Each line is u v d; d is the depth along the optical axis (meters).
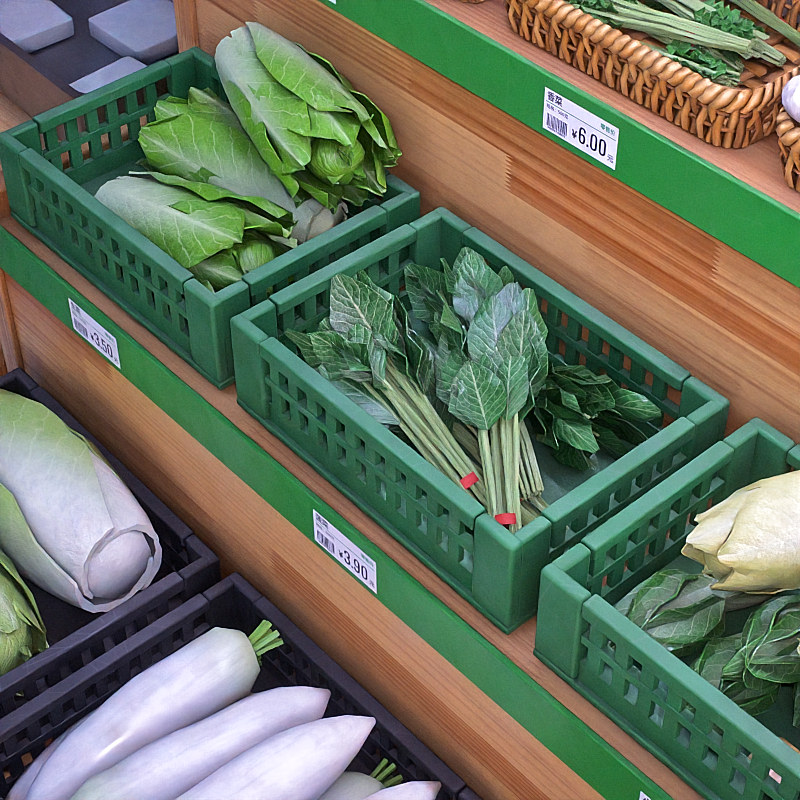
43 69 1.761
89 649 1.520
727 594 1.173
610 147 1.220
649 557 1.214
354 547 1.277
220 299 1.327
